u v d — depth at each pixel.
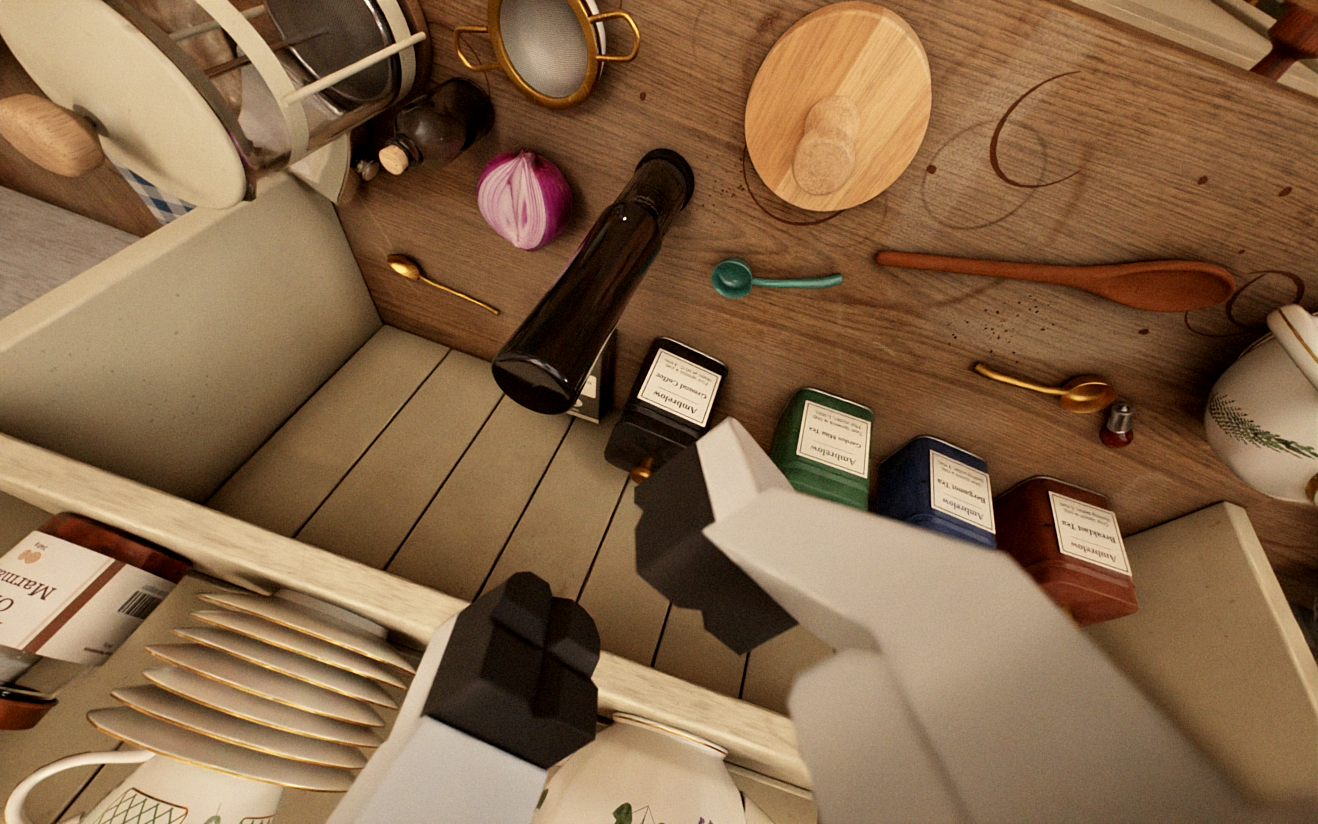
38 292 0.561
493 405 0.593
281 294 0.468
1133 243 0.319
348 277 0.542
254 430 0.494
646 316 0.490
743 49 0.296
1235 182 0.280
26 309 0.313
